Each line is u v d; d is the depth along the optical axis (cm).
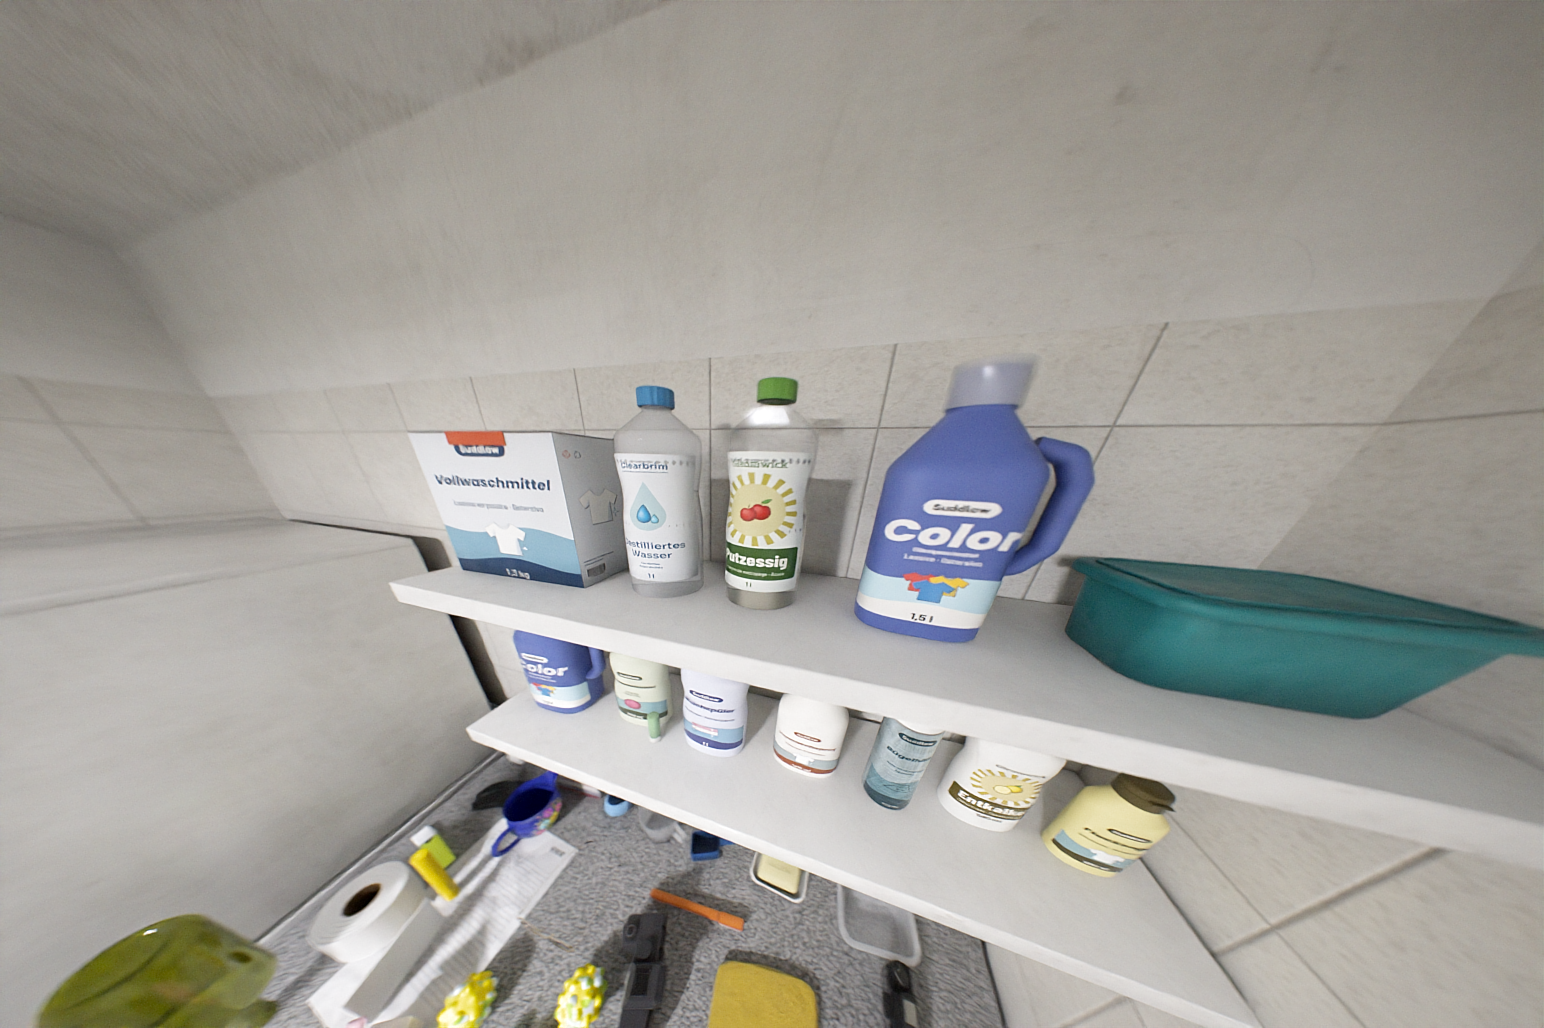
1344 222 20.8
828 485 37.7
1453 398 20.9
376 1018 45.2
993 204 25.0
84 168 42.7
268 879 51.9
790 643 25.3
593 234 34.4
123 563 43.6
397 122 35.7
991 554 22.2
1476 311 20.6
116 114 35.7
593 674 47.9
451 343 45.7
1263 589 19.7
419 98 33.2
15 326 54.1
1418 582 20.9
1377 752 16.6
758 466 24.7
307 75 31.5
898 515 23.6
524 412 46.8
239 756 47.0
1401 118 18.8
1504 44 17.2
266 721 48.7
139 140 38.6
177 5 26.8
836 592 35.9
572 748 43.5
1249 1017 23.3
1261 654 18.1
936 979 50.1
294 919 55.6
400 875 55.0
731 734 40.6
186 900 44.9
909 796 35.7
